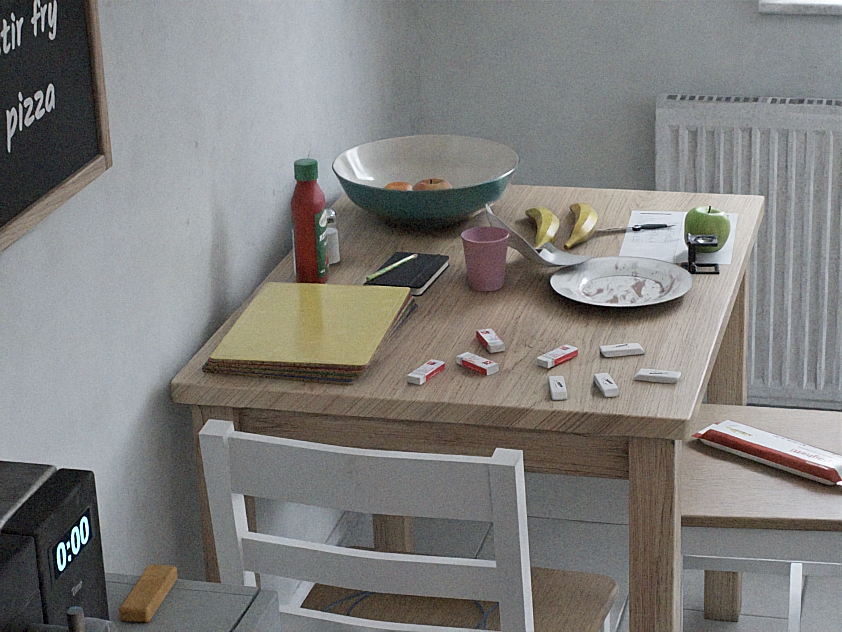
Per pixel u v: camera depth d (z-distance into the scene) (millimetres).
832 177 3866
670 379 2711
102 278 2619
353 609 2792
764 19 3867
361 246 3255
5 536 1535
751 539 3029
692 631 3602
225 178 3033
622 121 4007
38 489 1611
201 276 2961
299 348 2809
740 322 3421
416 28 4023
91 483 1630
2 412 2366
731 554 3044
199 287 2956
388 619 2764
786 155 3871
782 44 3876
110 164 2559
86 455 2604
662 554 2709
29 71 2342
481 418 2681
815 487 3081
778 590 3725
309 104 3399
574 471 2720
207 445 2414
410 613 2777
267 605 1987
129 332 2715
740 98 3901
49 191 2410
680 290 2979
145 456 2795
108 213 2625
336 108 3545
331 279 3122
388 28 3830
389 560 2417
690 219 3144
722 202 3391
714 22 3893
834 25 3839
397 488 2360
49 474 1631
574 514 4029
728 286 3036
